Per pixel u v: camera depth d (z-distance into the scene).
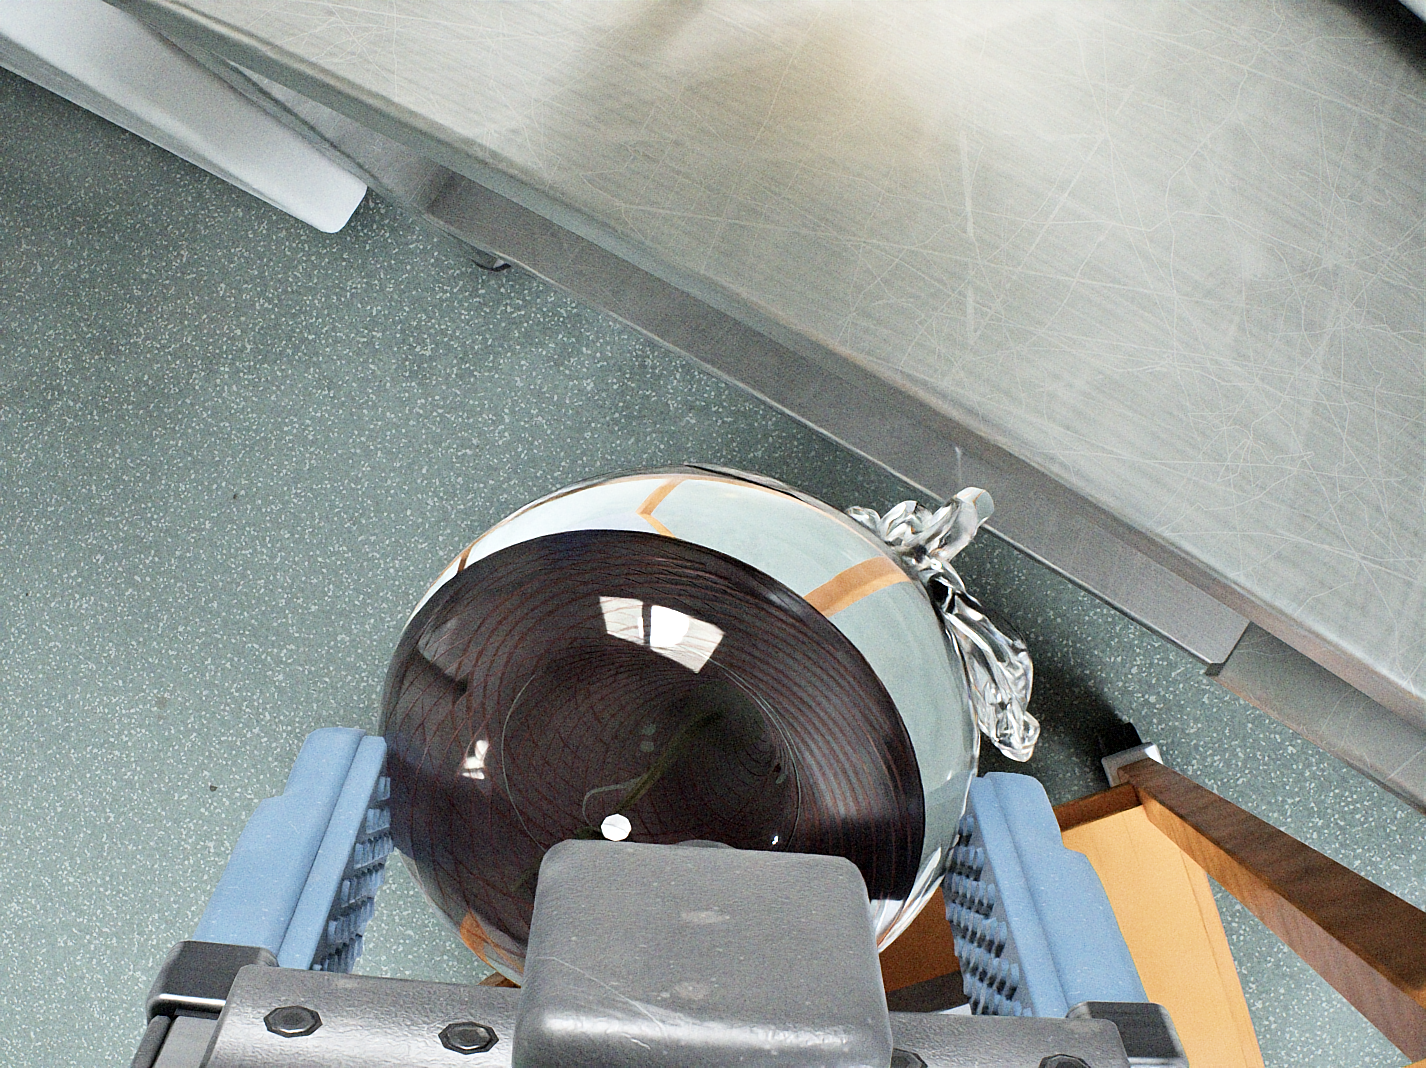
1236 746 1.124
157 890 1.323
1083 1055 0.139
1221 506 0.293
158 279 1.329
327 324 1.292
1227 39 0.292
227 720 1.309
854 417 0.998
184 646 1.319
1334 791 1.106
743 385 1.015
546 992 0.118
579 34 0.324
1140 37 0.296
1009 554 1.166
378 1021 0.143
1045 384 0.302
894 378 0.310
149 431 1.328
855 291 0.310
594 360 1.241
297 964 0.164
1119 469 0.298
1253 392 0.292
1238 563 0.292
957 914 0.200
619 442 1.236
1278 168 0.290
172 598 1.322
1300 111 0.289
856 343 0.311
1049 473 0.304
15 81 1.367
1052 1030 0.143
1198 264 0.294
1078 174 0.300
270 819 0.190
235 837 1.307
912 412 0.334
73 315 1.347
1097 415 0.299
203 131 0.996
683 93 0.319
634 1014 0.116
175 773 1.320
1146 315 0.297
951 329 0.306
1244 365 0.292
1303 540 0.289
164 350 1.326
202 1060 0.137
